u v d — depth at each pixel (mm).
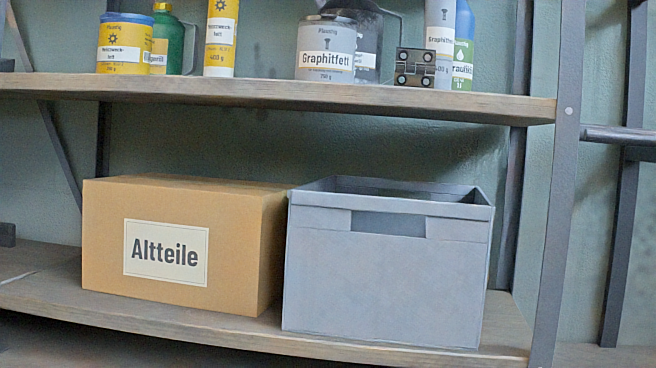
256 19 1366
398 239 909
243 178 1396
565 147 844
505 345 935
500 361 882
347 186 1318
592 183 1297
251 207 996
